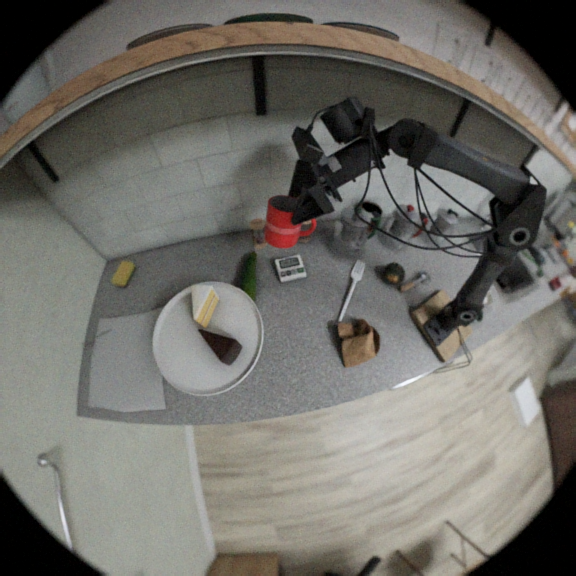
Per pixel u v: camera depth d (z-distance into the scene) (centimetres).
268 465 96.7
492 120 33.1
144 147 35.5
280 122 38.9
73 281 46.4
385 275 57.3
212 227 65.3
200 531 61.8
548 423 74.0
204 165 45.1
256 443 104.2
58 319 38.4
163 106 28.9
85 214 44.1
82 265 51.1
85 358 44.5
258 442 104.5
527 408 85.8
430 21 14.5
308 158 24.9
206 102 31.1
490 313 51.9
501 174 15.9
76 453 29.2
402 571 43.7
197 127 35.7
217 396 42.7
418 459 91.6
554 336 122.2
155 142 35.5
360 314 53.4
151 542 32.4
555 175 46.3
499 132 36.2
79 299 48.5
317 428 109.1
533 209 14.7
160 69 12.9
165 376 34.2
